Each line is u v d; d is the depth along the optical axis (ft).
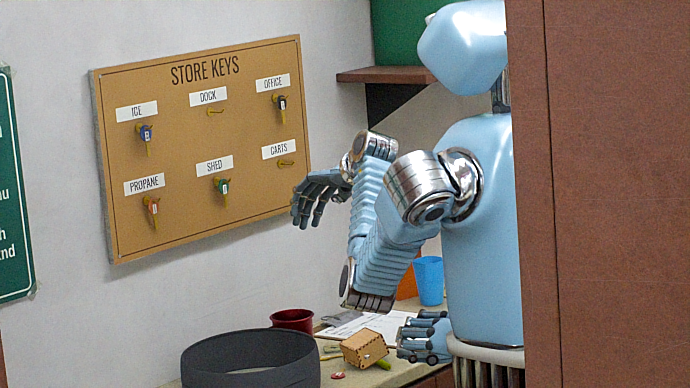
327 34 10.099
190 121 9.038
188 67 8.994
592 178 4.046
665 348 4.004
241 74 9.364
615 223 4.028
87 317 8.573
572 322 4.185
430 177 7.281
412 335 8.537
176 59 8.910
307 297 10.115
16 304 8.158
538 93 4.103
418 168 7.309
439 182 7.275
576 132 4.049
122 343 8.802
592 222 4.075
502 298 7.507
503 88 7.672
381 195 7.511
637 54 3.879
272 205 9.676
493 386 7.730
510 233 7.419
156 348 9.026
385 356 9.269
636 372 4.079
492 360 7.673
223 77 9.238
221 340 9.142
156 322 9.012
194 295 9.255
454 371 7.964
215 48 9.166
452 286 7.733
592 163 4.036
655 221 3.945
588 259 4.107
